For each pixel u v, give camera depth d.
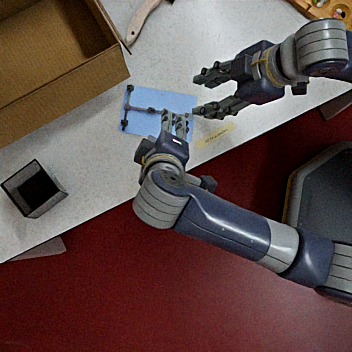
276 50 0.712
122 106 0.967
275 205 1.855
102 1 0.996
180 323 1.788
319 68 0.653
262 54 0.724
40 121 0.886
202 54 0.987
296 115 0.975
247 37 0.994
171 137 0.747
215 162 1.872
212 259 1.822
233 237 0.655
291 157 1.882
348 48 0.683
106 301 1.792
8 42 0.975
